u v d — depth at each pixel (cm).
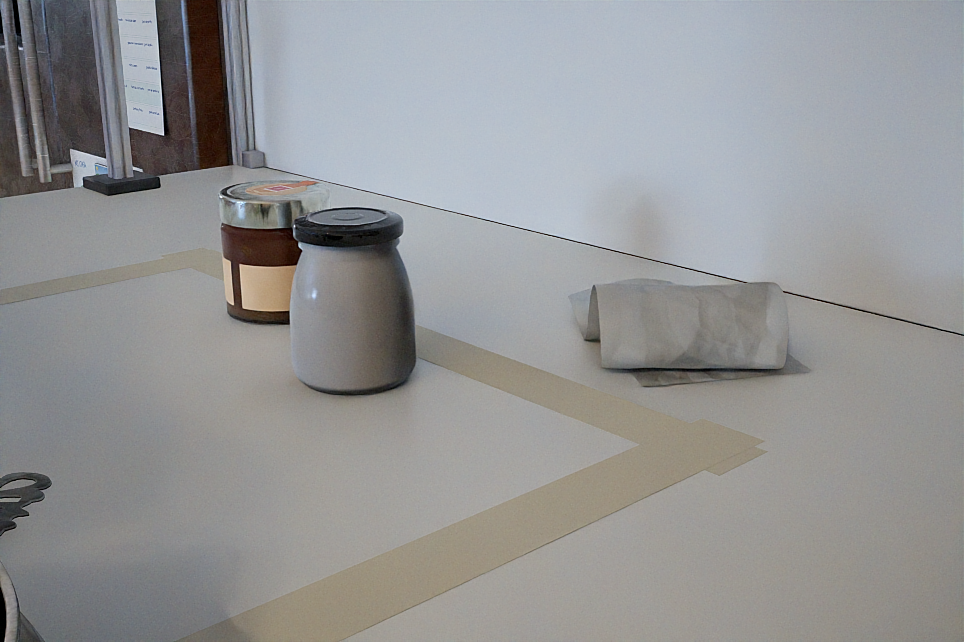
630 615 41.1
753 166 80.0
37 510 49.1
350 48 112.5
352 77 113.3
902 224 72.4
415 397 61.5
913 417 58.4
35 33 207.7
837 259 76.5
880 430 56.8
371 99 111.7
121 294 80.8
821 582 43.1
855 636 39.6
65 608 41.7
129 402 61.1
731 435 56.3
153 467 53.3
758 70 78.0
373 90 111.2
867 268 74.9
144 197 113.5
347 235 58.8
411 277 84.5
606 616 41.0
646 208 88.2
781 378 63.9
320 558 45.1
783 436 56.2
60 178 213.3
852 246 75.4
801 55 75.2
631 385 63.0
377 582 43.3
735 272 83.1
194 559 45.1
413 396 61.7
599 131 90.1
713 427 57.2
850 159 74.2
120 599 42.3
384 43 108.3
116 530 47.4
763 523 47.6
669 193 86.2
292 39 119.9
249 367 66.2
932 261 71.4
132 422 58.4
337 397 61.6
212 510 49.1
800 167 77.1
